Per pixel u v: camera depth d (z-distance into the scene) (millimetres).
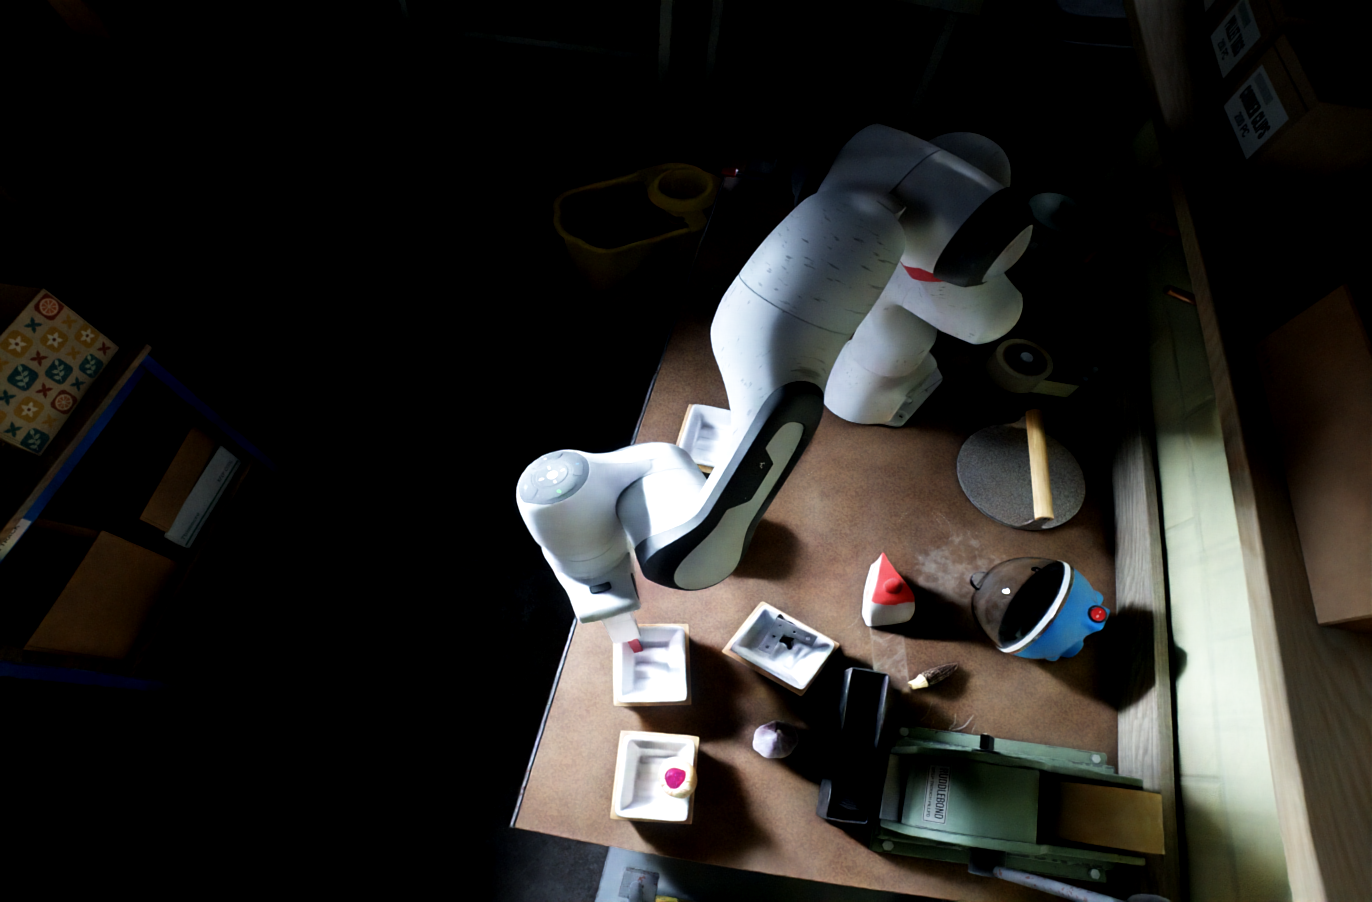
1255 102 733
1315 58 688
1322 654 461
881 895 1157
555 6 2942
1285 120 685
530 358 2213
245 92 2805
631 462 680
